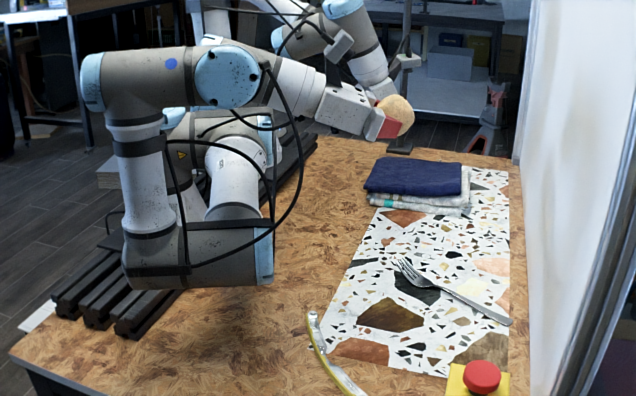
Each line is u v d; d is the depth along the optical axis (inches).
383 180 39.63
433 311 28.28
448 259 33.06
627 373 26.80
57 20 151.25
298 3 35.54
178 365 24.40
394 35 237.42
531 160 38.19
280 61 23.08
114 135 20.16
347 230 36.54
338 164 47.45
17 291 73.70
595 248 15.76
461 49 165.18
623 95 14.28
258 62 20.79
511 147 131.32
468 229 36.58
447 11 125.88
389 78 32.96
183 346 25.65
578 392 14.19
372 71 32.36
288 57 32.65
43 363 23.88
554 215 24.72
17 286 74.88
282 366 24.54
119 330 25.81
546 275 24.39
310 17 31.58
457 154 50.01
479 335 26.37
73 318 26.85
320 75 23.72
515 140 47.41
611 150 15.24
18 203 101.32
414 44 236.34
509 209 39.47
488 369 20.02
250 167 27.34
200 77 18.57
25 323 26.75
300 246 34.59
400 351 25.43
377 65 32.25
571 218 20.41
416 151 50.60
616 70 15.28
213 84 18.71
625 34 14.29
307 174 45.37
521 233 36.09
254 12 32.14
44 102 166.03
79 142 134.97
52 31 150.09
